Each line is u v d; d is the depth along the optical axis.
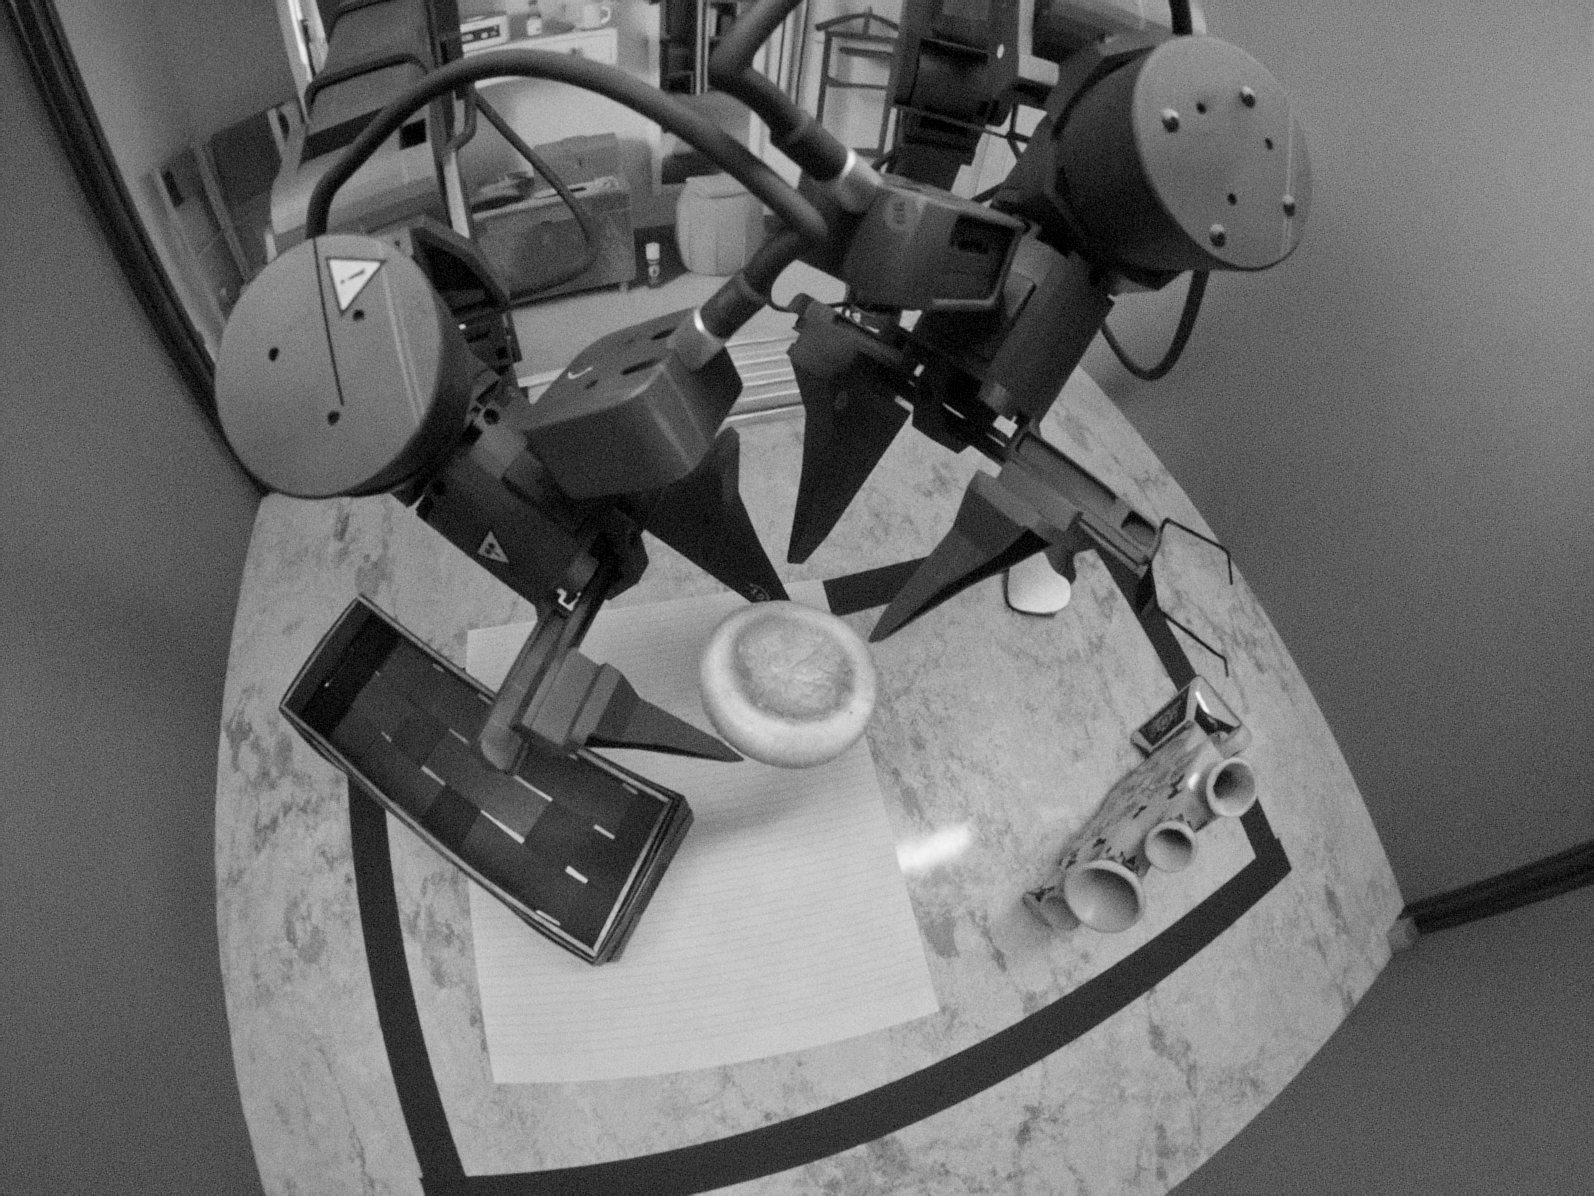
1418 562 0.376
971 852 0.433
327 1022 0.297
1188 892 0.416
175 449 0.380
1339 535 0.468
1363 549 0.441
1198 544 0.636
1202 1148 0.286
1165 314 0.624
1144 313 0.656
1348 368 0.407
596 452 0.138
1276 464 0.531
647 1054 0.334
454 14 0.215
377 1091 0.278
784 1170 0.294
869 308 0.625
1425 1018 0.237
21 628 0.176
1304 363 0.458
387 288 0.104
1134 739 0.484
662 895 0.399
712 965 0.375
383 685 0.455
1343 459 0.443
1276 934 0.389
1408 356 0.336
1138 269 0.149
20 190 0.125
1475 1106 0.123
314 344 0.099
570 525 0.185
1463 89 0.169
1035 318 0.168
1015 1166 0.296
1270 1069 0.318
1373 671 0.445
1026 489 0.181
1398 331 0.338
